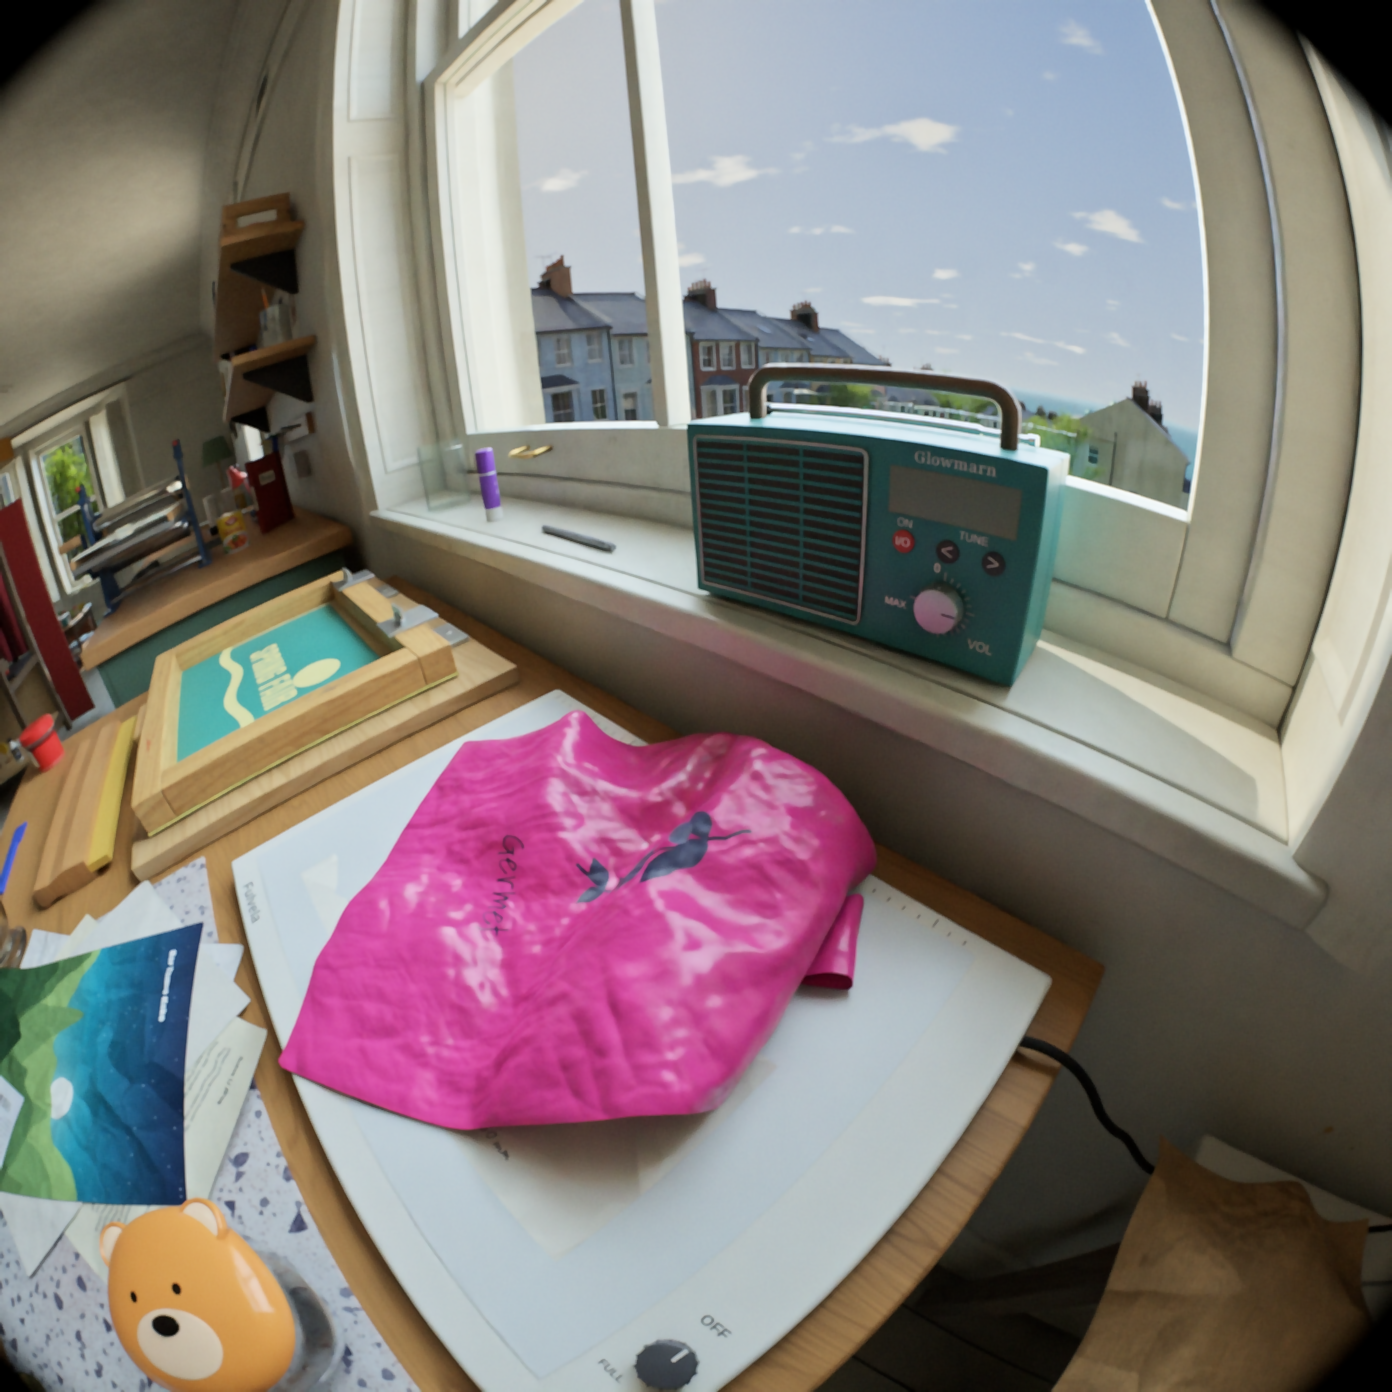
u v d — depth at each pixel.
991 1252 0.489
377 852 0.354
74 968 0.251
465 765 0.412
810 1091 0.215
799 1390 0.109
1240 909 0.195
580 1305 0.139
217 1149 0.176
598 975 0.226
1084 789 0.232
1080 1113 0.325
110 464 4.395
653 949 0.226
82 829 0.360
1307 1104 0.151
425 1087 0.218
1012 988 0.240
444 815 0.374
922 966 0.260
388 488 0.913
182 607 0.885
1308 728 0.181
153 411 4.179
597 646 0.567
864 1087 0.212
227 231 0.691
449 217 0.660
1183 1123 0.243
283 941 0.289
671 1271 0.152
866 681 0.313
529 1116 0.188
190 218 1.663
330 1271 0.141
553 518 0.668
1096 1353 0.108
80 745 0.503
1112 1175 0.309
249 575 0.974
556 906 0.311
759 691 0.423
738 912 0.245
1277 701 0.229
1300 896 0.146
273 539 1.184
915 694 0.296
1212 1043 0.219
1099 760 0.235
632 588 0.446
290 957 0.279
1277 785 0.196
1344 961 0.125
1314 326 0.115
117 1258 0.068
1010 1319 0.468
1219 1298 0.080
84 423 3.796
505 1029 0.243
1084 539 0.315
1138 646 0.302
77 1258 0.080
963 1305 0.410
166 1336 0.051
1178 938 0.231
